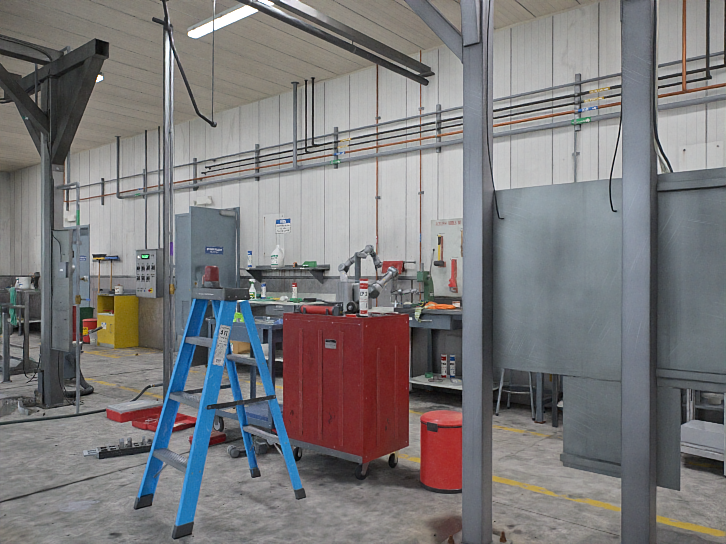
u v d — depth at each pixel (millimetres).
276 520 2891
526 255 2534
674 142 4695
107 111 8574
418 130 6280
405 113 6389
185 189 9068
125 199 10239
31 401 5543
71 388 6250
